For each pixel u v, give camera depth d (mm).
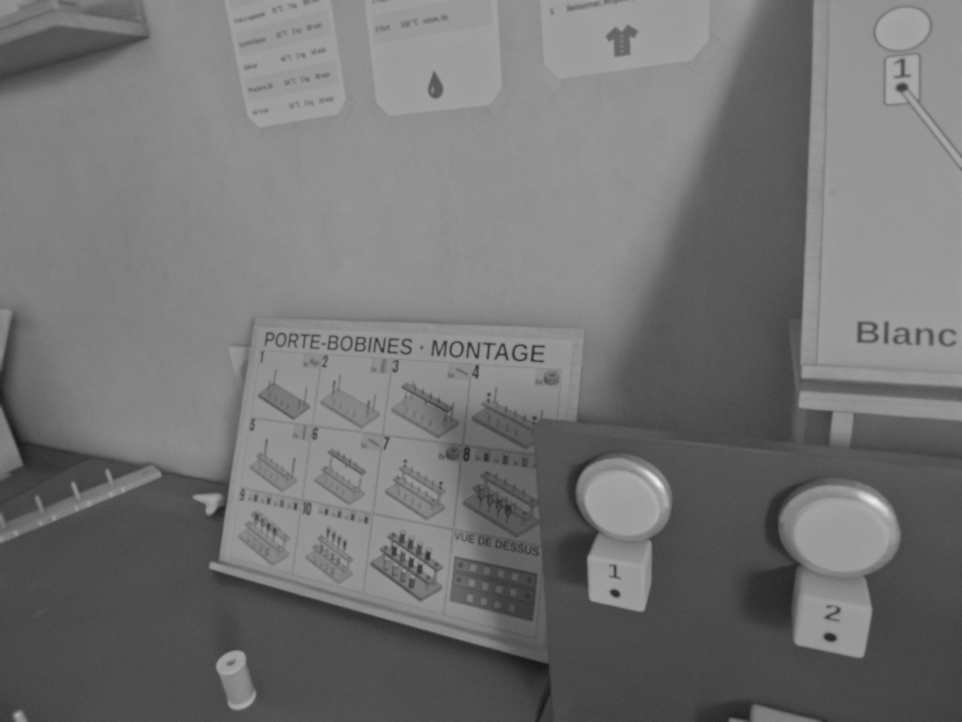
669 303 593
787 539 338
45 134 888
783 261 538
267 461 739
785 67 488
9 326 1109
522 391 617
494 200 632
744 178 529
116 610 691
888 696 356
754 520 354
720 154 530
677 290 586
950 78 378
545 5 547
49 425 1168
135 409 1026
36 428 1194
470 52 590
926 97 383
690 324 591
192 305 878
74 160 880
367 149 673
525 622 580
